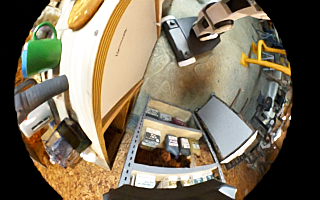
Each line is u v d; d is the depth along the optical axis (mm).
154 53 872
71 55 81
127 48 240
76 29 61
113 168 471
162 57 885
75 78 97
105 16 60
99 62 99
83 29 64
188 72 929
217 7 128
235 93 963
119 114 634
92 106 118
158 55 879
